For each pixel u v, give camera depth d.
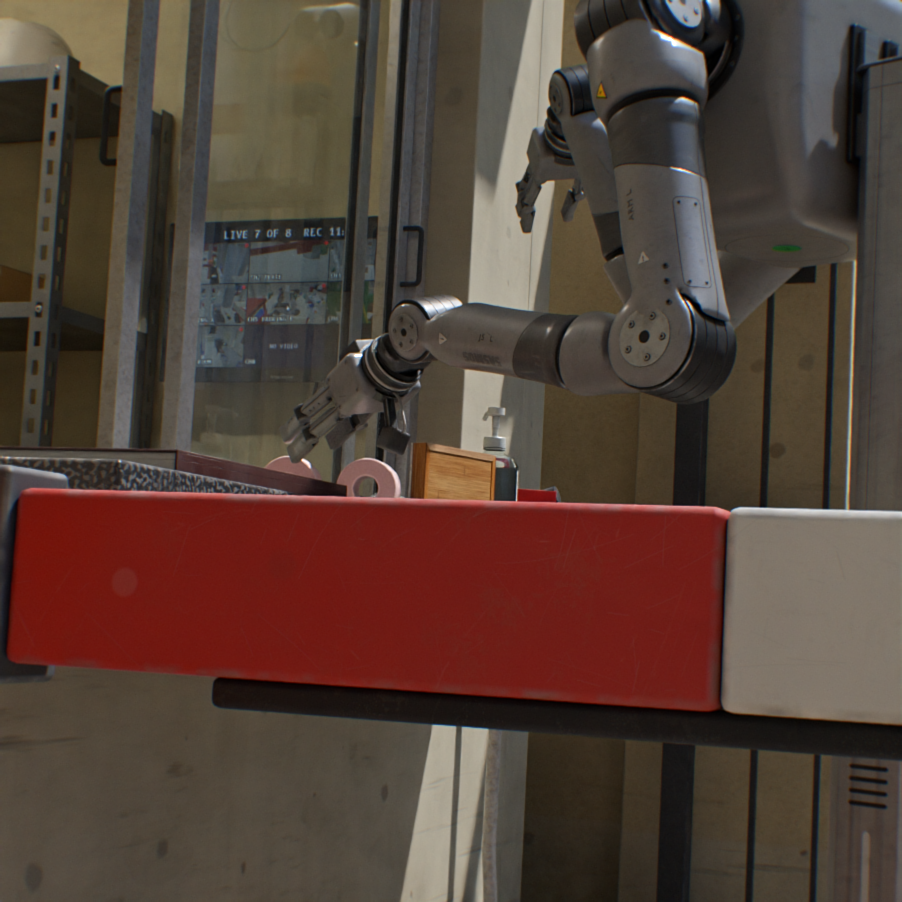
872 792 1.539
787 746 0.654
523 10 2.925
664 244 1.528
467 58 2.741
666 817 3.093
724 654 0.657
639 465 3.293
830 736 0.648
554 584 0.682
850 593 0.641
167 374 2.047
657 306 1.515
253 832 2.034
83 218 3.322
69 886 1.668
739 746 0.661
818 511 0.651
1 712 1.559
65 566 0.762
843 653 0.640
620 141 1.578
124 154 1.990
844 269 3.194
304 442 1.875
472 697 0.701
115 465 1.235
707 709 0.658
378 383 1.797
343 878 2.282
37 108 3.136
